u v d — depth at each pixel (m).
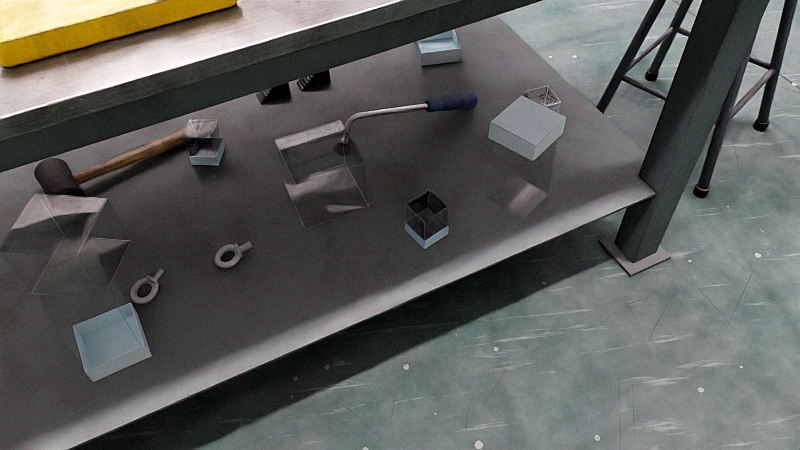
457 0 0.626
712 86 0.996
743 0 0.882
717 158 1.386
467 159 1.247
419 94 1.373
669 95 1.062
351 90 1.388
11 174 1.255
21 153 0.579
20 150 0.576
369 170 1.236
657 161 1.145
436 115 1.330
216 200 1.198
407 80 1.404
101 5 0.596
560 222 1.142
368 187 1.208
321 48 0.643
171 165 1.259
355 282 1.074
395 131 1.303
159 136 1.312
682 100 1.040
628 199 1.172
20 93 0.525
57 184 1.157
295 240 1.134
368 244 1.123
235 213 1.177
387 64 1.441
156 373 0.980
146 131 1.323
